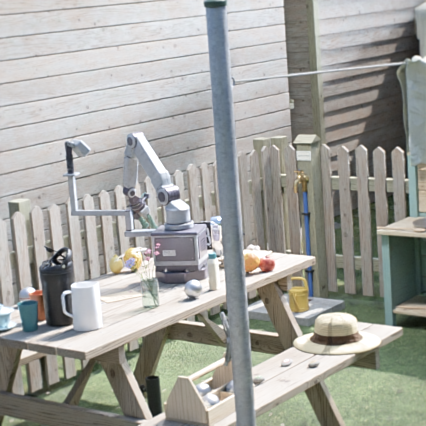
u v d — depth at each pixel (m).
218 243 5.526
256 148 7.488
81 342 4.357
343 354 4.891
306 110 9.691
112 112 7.413
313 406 5.256
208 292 4.921
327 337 4.977
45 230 7.018
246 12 8.456
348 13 9.899
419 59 3.213
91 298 4.480
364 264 7.206
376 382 5.852
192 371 6.228
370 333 5.142
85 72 7.207
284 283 5.266
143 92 7.632
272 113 8.776
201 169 6.892
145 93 7.648
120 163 7.495
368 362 5.083
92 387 6.096
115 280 5.242
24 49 6.805
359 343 4.969
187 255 5.085
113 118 7.423
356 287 7.634
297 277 7.001
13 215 5.775
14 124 6.775
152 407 5.105
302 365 4.803
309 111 9.675
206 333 5.588
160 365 6.366
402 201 6.970
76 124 7.169
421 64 3.224
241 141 8.489
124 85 7.492
